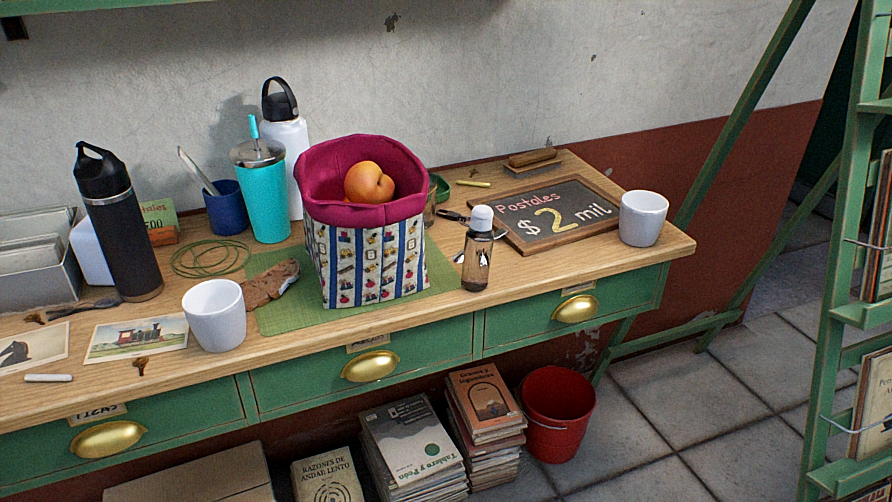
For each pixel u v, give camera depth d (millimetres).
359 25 1183
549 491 1693
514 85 1384
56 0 811
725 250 2009
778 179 1916
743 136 1751
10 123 1049
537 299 1115
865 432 1143
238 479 1458
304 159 1005
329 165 1095
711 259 2006
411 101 1310
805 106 1784
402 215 895
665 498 1674
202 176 1140
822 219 2932
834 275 1013
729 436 1850
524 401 1687
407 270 979
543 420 1650
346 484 1565
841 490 1091
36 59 1014
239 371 911
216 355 905
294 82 1194
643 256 1127
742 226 1975
